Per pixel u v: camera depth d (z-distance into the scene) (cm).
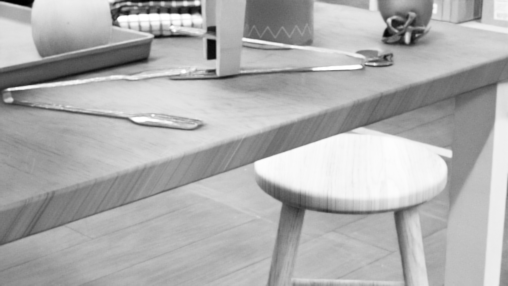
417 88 88.2
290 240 151.4
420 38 104.9
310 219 254.7
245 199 268.2
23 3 122.6
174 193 272.9
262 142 76.0
